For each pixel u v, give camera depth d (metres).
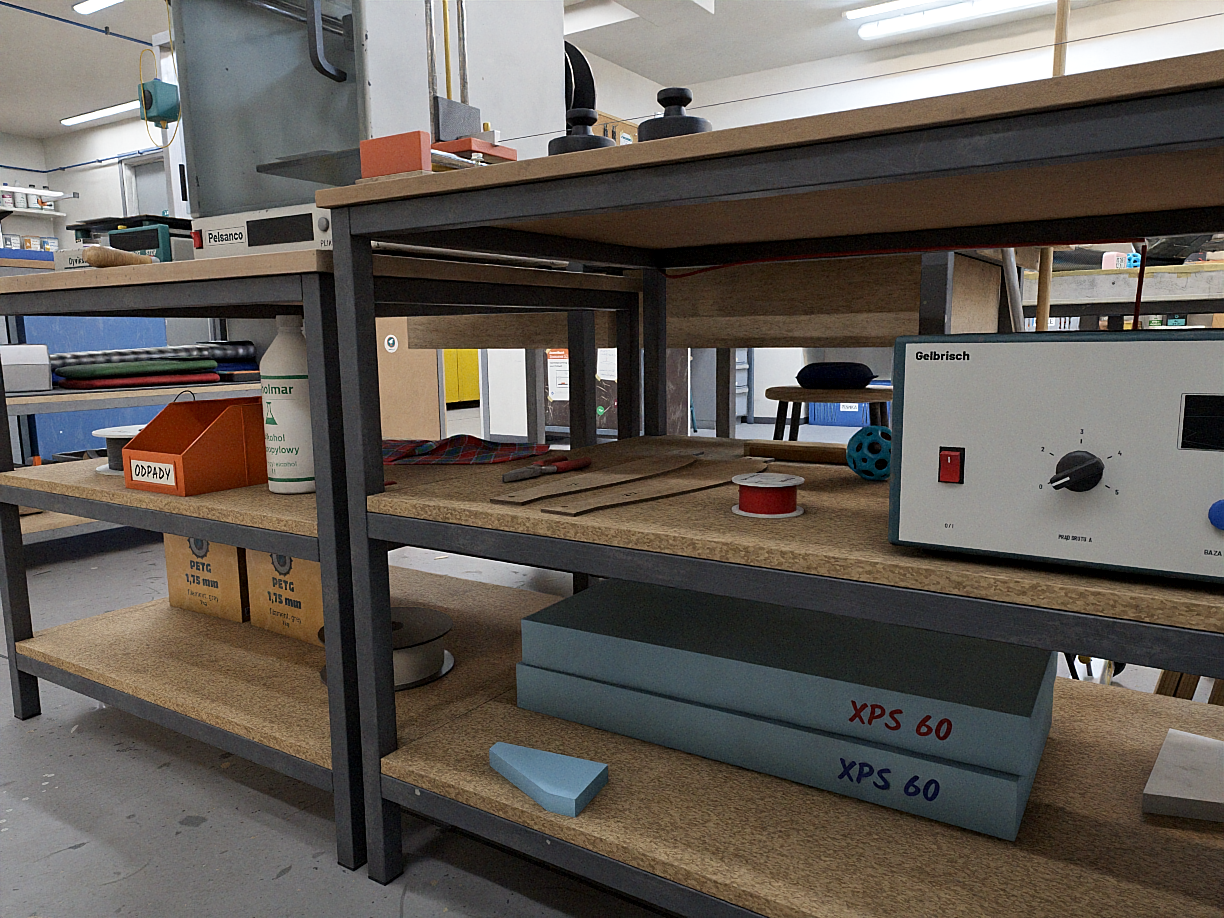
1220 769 0.944
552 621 1.136
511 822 0.925
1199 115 0.533
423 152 0.907
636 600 1.220
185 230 1.425
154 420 1.329
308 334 0.999
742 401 6.190
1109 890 0.776
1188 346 0.566
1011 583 0.625
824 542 0.737
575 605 1.201
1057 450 0.614
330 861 1.105
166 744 1.432
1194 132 0.535
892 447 0.677
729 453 1.289
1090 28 4.932
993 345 0.628
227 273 1.049
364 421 0.975
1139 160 0.757
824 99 5.767
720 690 1.008
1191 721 1.104
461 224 0.863
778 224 1.150
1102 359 0.593
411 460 1.532
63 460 3.001
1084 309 3.346
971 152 0.602
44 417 4.036
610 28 4.693
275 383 1.202
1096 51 4.930
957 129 0.605
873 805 0.914
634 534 0.794
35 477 1.416
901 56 5.479
